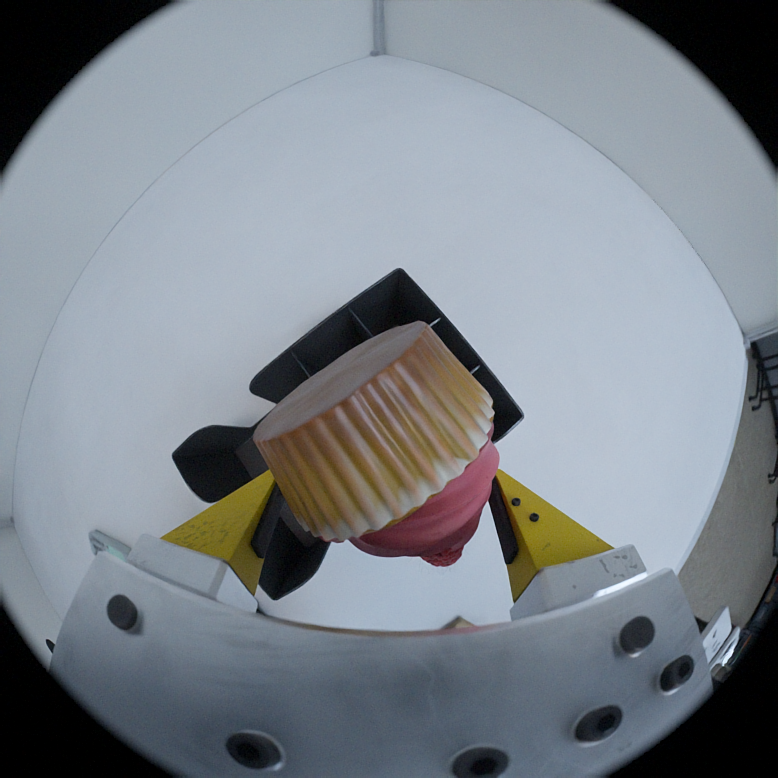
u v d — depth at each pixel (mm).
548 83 307
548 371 314
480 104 389
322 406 59
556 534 62
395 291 248
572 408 308
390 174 353
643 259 339
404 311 273
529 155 365
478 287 327
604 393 310
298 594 281
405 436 57
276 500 82
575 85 268
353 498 58
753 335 284
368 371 62
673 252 345
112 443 303
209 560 51
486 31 247
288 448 58
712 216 247
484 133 371
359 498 57
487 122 378
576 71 231
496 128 375
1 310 158
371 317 262
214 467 246
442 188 349
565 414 307
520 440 304
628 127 268
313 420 55
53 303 309
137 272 340
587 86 250
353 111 381
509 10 156
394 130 370
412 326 81
